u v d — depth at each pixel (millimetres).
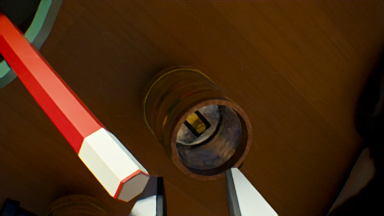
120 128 215
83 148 77
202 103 154
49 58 195
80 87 203
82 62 200
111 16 198
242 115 160
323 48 238
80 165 214
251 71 228
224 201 247
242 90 230
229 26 217
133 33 203
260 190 252
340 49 241
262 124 239
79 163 214
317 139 254
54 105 83
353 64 247
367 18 241
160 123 169
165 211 134
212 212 246
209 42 216
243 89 230
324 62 240
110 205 226
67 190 216
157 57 210
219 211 248
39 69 89
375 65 253
